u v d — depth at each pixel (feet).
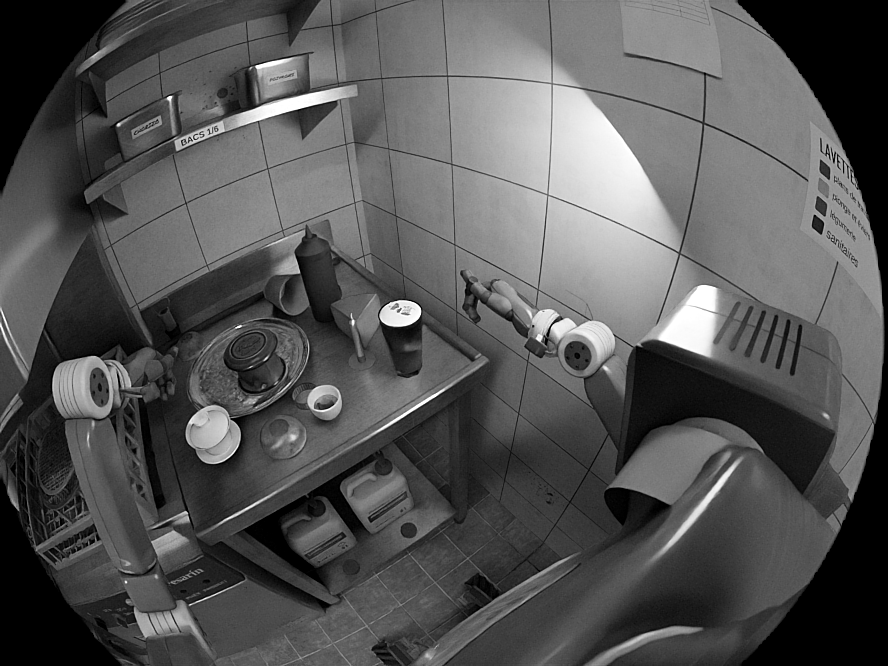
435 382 2.386
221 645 2.208
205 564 1.558
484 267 2.743
